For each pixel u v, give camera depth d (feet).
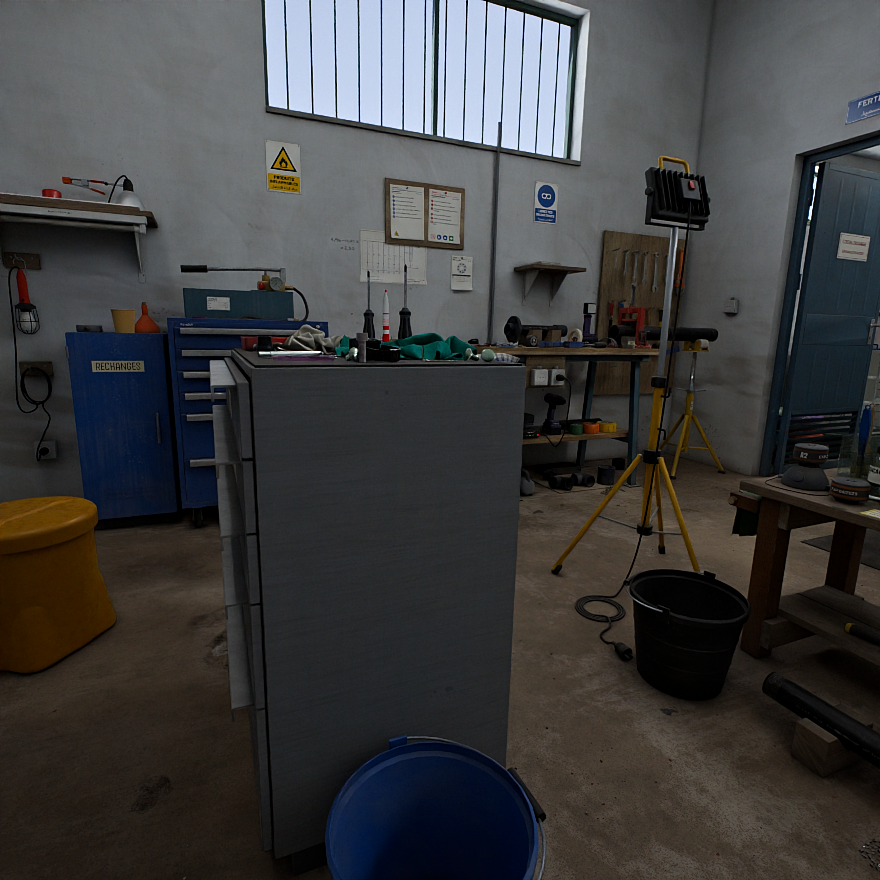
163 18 8.234
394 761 2.879
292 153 9.292
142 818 3.341
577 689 4.642
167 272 8.897
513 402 2.942
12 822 3.296
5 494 8.591
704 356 12.941
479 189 10.775
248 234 9.270
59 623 4.849
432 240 10.537
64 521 4.792
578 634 5.498
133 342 7.646
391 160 9.986
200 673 4.755
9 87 7.684
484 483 2.968
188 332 7.340
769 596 5.013
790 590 6.559
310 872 3.029
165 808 3.413
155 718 4.197
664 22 11.729
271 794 2.838
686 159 12.666
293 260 9.639
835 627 4.805
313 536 2.633
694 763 3.860
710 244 12.604
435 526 2.896
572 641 5.370
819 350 11.708
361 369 2.569
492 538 3.060
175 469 8.465
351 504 2.680
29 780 3.603
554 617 5.820
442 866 2.959
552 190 11.410
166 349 8.221
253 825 3.309
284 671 2.708
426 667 3.048
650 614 4.534
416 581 2.914
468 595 3.069
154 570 6.752
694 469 12.510
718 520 9.032
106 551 7.293
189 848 3.154
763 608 5.046
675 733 4.149
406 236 10.316
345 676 2.852
